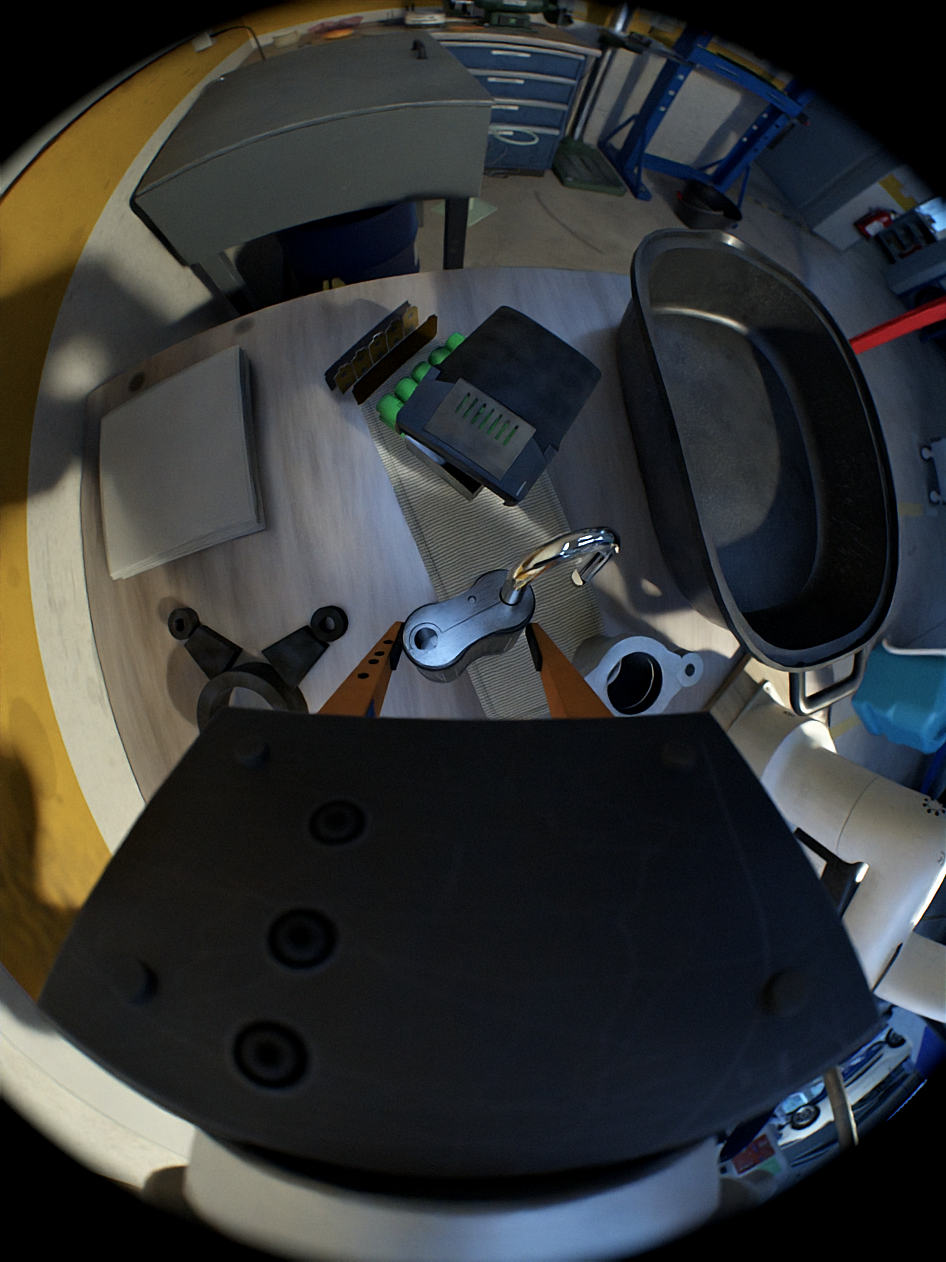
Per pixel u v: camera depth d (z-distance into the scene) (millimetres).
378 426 313
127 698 336
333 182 331
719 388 316
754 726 324
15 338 143
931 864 91
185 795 50
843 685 251
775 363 309
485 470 193
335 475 320
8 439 183
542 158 822
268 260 866
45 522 257
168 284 404
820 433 302
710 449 324
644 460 301
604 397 320
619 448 327
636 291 202
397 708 348
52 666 262
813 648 253
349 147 260
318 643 322
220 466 284
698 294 273
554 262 1058
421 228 1015
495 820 51
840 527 311
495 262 1053
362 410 310
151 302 374
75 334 237
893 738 1151
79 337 246
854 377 221
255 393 305
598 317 308
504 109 538
